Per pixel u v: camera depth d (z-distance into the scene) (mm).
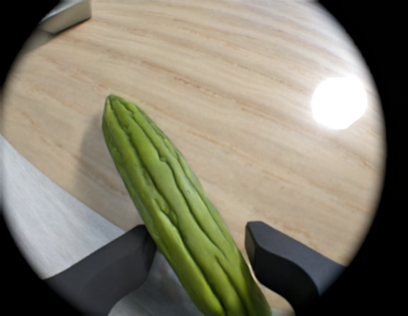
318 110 134
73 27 186
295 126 130
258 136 128
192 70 151
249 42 162
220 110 136
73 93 149
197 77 148
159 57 158
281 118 132
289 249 67
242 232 106
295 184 115
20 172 127
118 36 173
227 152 124
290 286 61
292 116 133
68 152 129
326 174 116
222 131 130
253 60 153
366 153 120
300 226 105
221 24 173
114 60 160
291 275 61
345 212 106
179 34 169
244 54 156
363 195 109
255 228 85
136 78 151
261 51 157
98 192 118
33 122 141
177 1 192
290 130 129
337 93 139
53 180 122
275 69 149
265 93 141
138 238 84
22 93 154
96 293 58
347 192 111
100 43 171
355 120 130
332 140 124
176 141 129
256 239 76
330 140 125
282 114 133
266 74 147
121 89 147
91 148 130
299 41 162
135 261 74
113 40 171
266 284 71
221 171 120
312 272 52
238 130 130
